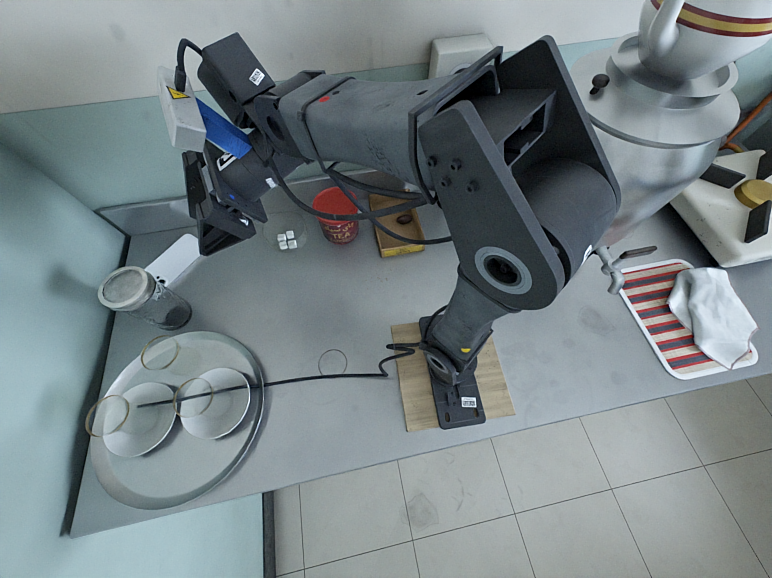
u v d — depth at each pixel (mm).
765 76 652
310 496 1191
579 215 162
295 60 447
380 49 457
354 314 586
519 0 439
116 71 417
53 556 433
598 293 603
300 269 631
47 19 361
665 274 618
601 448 1259
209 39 406
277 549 1121
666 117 336
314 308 592
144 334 571
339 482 1211
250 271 629
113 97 443
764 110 727
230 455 479
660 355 546
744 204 622
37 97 426
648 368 539
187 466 473
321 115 224
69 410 490
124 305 452
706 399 1341
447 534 1137
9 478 400
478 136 132
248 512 991
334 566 1099
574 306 591
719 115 341
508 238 159
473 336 313
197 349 554
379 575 1088
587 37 504
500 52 171
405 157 186
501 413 496
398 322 579
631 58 370
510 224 151
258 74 323
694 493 1191
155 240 665
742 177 614
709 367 536
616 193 177
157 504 446
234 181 365
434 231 671
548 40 151
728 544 1123
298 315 586
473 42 453
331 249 652
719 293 572
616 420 1305
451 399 489
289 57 442
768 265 629
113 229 649
